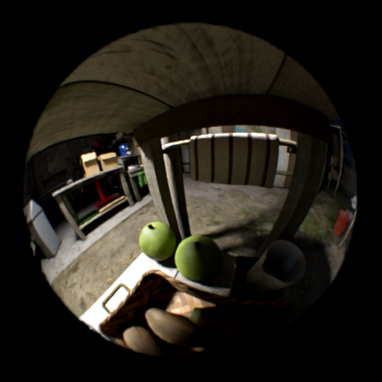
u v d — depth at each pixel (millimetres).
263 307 67
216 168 295
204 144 276
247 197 1241
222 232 750
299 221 137
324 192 733
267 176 228
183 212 525
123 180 1154
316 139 54
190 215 1039
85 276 237
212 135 266
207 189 1677
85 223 662
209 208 1125
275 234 209
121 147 1185
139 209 1244
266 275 98
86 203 1642
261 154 210
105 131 154
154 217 1052
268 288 91
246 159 240
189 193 1597
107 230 808
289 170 1142
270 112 84
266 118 94
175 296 168
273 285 81
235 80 62
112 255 524
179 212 517
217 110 125
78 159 1384
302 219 130
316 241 257
